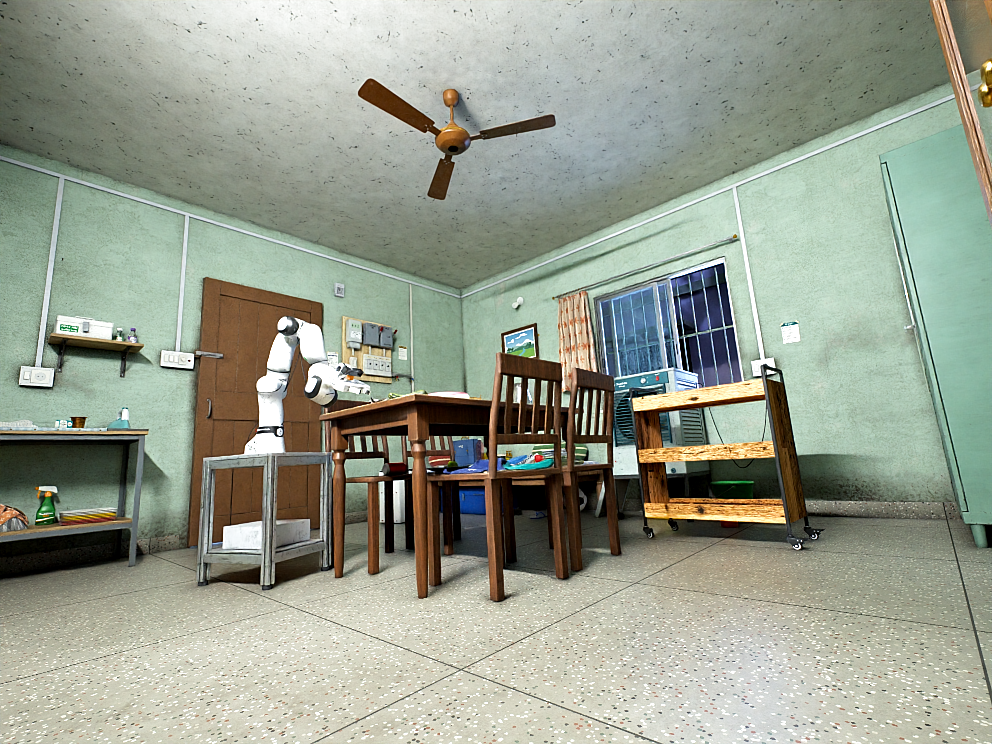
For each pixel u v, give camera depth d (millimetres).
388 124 2977
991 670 947
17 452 2772
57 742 876
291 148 3145
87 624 1613
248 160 3241
